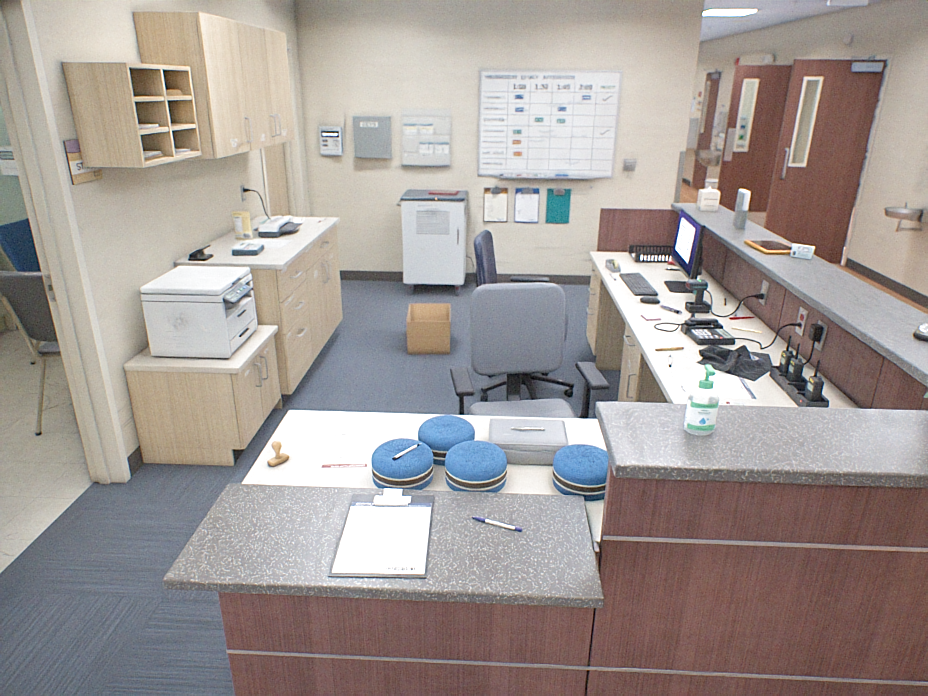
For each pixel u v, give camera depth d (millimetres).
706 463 1406
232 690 2128
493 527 1691
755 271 3424
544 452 2010
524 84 5869
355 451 2103
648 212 4582
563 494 1887
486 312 2921
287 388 3931
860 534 1598
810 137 6892
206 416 3282
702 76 12615
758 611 1701
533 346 2996
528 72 5830
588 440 2182
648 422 1577
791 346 2991
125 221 3192
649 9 5609
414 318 5141
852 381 2479
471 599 1479
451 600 1483
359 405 4036
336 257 4981
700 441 1494
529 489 1913
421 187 6265
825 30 7896
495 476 1869
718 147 11602
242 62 3746
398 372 4506
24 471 3321
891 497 1555
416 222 5863
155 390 3242
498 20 5699
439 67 5863
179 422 3303
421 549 1603
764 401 2464
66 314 2894
